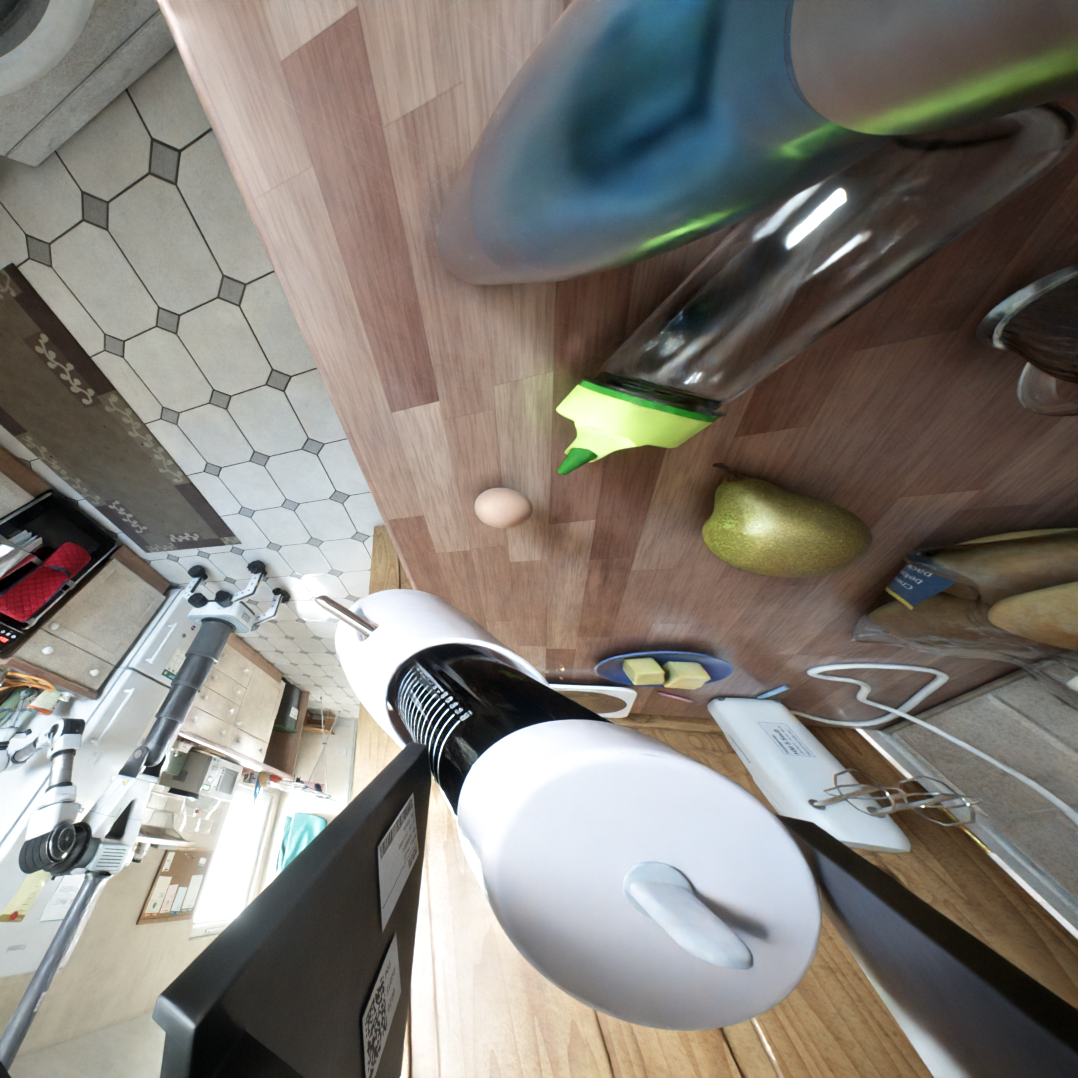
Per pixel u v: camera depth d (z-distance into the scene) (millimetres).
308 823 3428
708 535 283
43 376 1278
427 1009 492
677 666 473
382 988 50
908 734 503
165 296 1002
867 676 439
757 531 253
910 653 393
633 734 64
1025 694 383
